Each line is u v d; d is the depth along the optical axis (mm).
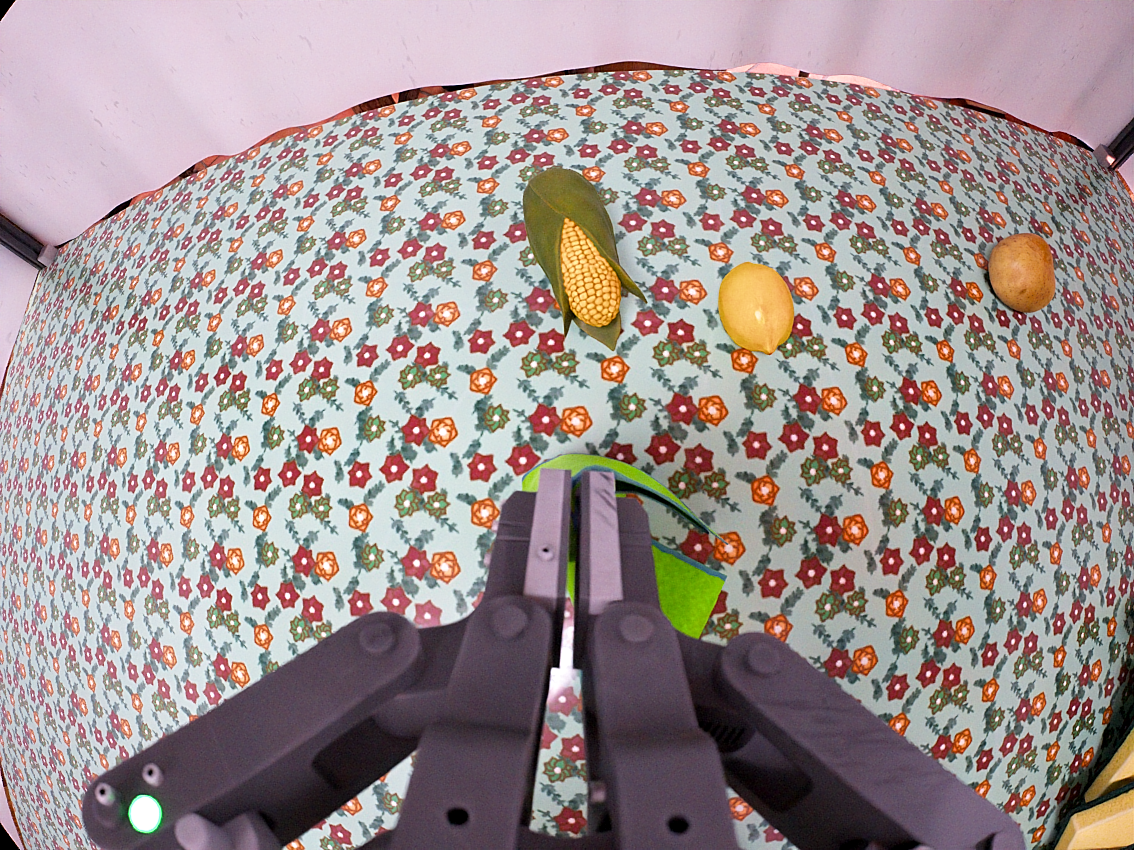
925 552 295
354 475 342
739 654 63
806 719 53
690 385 343
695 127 415
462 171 416
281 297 394
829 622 289
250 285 403
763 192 388
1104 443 296
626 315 361
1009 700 250
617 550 83
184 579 326
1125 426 297
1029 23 278
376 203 414
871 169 393
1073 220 370
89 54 253
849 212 378
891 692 269
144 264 438
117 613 319
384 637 60
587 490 97
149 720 288
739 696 58
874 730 50
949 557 291
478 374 356
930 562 292
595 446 335
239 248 419
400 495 335
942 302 348
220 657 306
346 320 379
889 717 264
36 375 418
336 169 436
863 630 285
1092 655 244
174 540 336
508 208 398
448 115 444
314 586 320
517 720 53
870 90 430
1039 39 291
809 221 377
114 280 440
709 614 297
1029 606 270
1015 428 312
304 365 371
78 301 443
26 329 452
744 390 339
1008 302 326
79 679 298
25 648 308
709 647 70
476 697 56
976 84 402
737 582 303
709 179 394
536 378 352
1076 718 229
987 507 298
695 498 321
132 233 461
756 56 435
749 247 372
